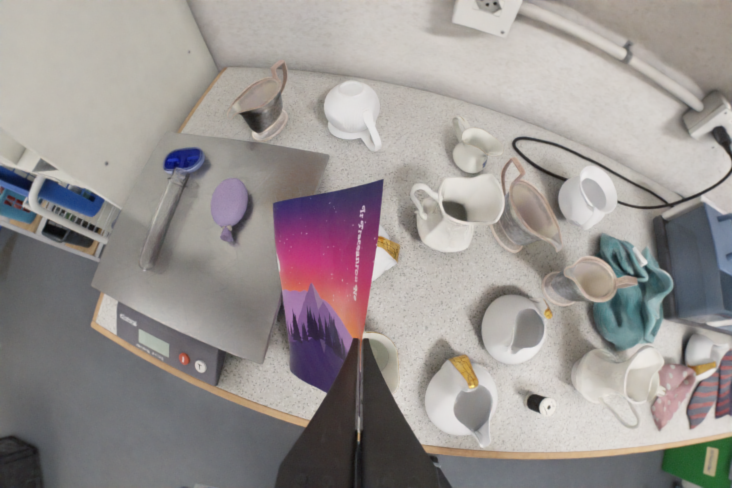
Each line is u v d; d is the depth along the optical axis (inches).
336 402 4.67
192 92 18.48
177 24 13.95
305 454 3.54
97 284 11.88
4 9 3.93
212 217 13.41
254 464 37.70
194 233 13.09
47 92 7.56
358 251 7.16
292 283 10.69
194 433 38.67
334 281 8.39
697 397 11.26
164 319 11.57
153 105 15.07
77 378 39.18
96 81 10.10
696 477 24.97
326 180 16.26
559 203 15.47
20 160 12.68
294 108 18.22
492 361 13.10
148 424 38.18
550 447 11.37
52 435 33.58
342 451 3.65
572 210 14.29
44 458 31.08
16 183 22.17
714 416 10.78
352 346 6.40
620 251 13.64
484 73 16.34
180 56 15.64
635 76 11.30
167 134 15.33
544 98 16.28
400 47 16.28
